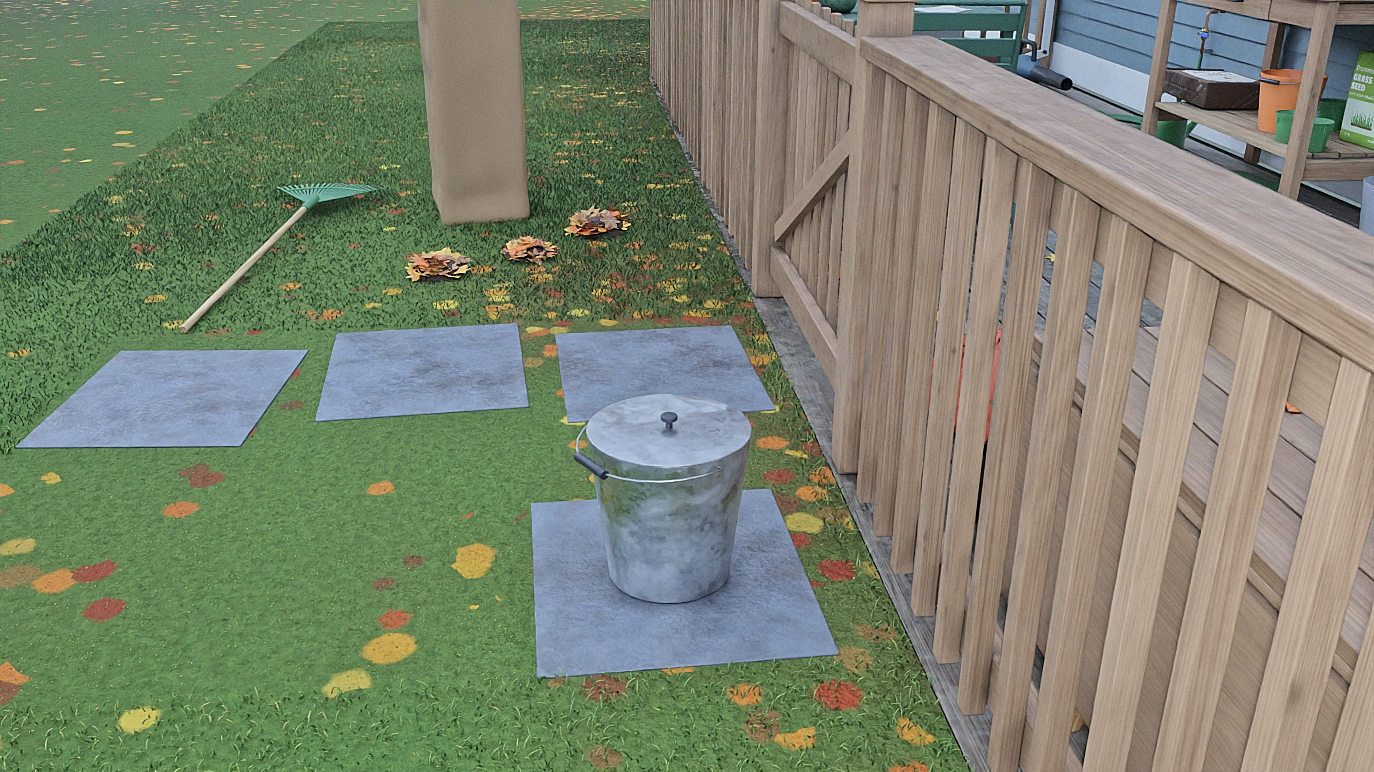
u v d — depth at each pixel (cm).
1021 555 157.1
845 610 218.2
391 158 546.1
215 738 185.5
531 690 196.6
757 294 374.4
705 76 475.0
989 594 174.9
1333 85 497.2
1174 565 155.9
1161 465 120.7
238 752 181.6
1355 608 128.2
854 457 255.6
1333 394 91.7
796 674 200.9
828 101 296.4
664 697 195.2
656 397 229.4
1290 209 113.9
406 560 233.1
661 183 508.9
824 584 225.7
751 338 343.1
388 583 225.6
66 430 284.6
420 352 331.0
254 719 189.6
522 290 380.6
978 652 179.0
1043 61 776.6
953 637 193.6
